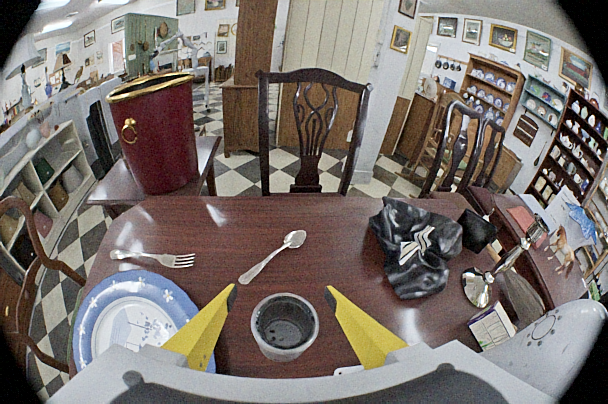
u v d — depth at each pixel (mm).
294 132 2122
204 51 4420
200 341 71
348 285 308
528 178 1696
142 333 187
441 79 3312
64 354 319
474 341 217
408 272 293
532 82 1194
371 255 358
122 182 605
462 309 271
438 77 3132
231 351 210
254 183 1674
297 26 1358
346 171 900
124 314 196
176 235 331
